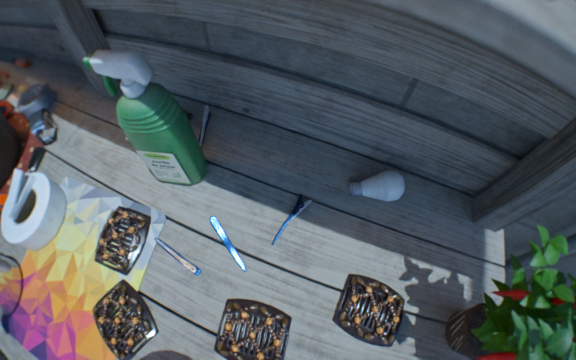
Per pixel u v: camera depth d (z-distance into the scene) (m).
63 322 0.340
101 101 0.596
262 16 0.344
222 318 0.369
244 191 0.491
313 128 0.534
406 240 0.454
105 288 0.380
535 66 0.103
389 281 0.417
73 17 0.412
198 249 0.432
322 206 0.482
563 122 0.267
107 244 0.407
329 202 0.487
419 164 0.498
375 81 0.406
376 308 0.370
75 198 0.458
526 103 0.280
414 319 0.385
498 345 0.205
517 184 0.365
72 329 0.337
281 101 0.502
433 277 0.420
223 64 0.472
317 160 0.532
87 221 0.436
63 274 0.381
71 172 0.490
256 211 0.472
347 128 0.496
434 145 0.440
